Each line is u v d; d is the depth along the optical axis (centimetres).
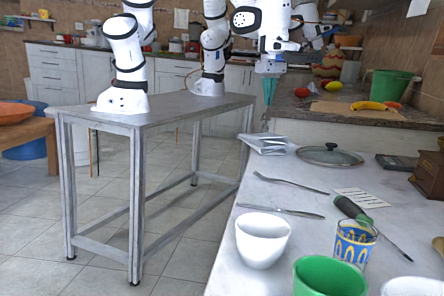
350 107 143.6
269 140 109.8
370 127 128.0
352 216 73.7
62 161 148.6
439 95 136.1
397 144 128.7
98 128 133.7
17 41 443.3
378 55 233.8
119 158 299.5
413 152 128.9
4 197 221.4
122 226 196.6
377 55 236.3
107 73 378.0
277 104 141.3
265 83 113.3
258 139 112.2
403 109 147.5
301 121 131.1
